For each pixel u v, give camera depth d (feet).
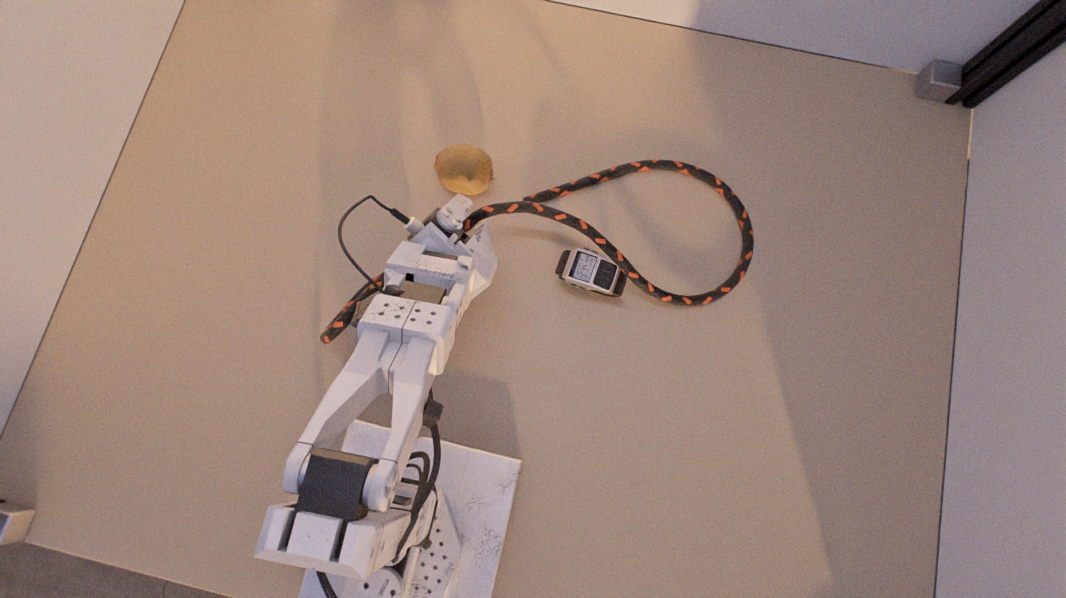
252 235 1.928
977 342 1.732
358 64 2.066
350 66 2.064
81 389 1.821
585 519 1.725
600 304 1.868
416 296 1.260
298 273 1.898
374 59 2.070
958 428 1.729
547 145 1.991
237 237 1.927
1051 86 1.671
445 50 2.075
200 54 2.080
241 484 1.755
